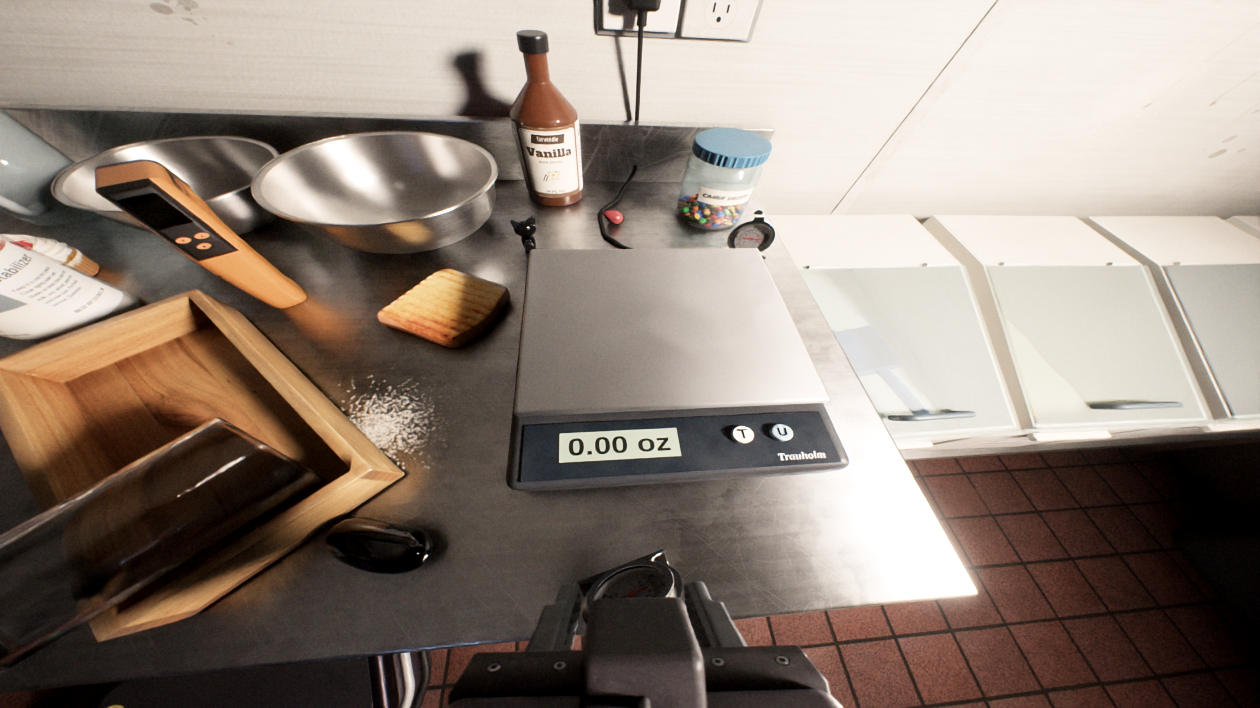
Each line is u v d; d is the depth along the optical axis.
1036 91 0.513
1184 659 0.927
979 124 0.556
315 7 0.381
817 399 0.273
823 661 0.885
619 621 0.108
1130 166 0.652
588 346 0.290
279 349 0.357
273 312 0.384
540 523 0.276
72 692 0.784
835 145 0.574
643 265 0.352
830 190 0.659
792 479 0.308
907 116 0.534
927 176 0.643
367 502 0.279
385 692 0.643
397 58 0.428
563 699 0.099
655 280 0.340
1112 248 0.643
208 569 0.209
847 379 0.373
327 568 0.252
